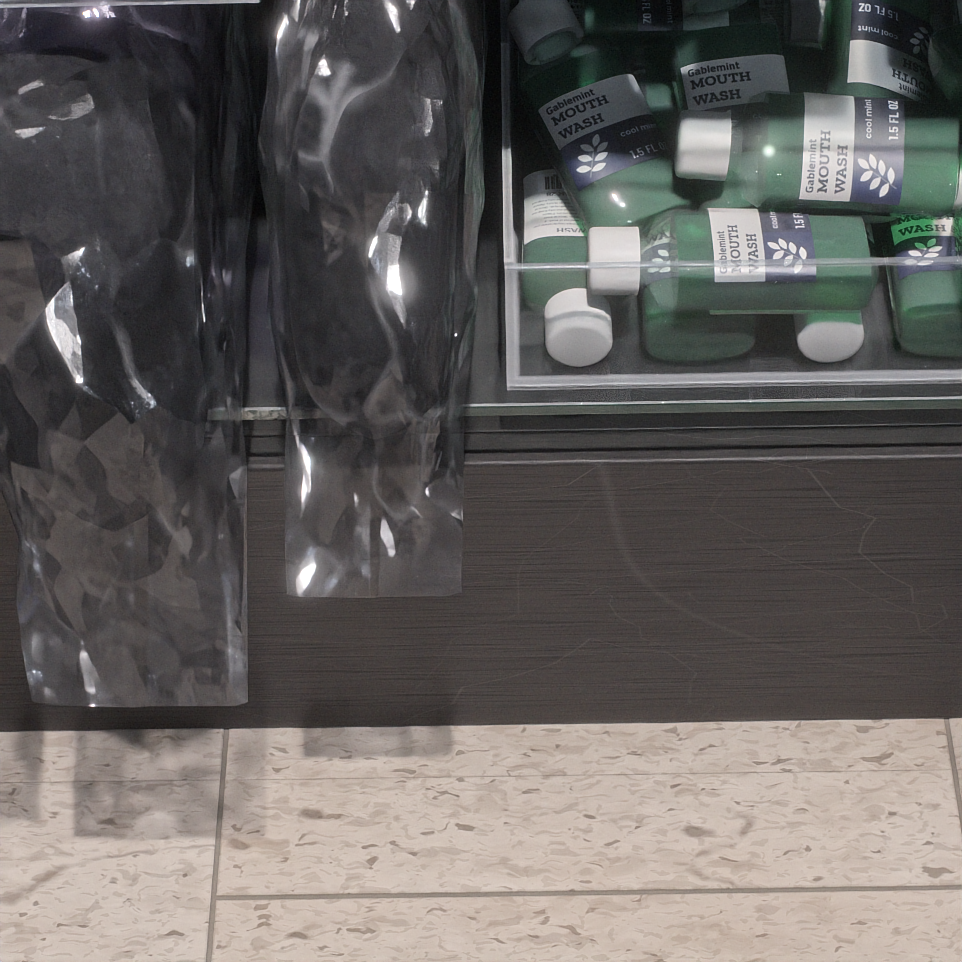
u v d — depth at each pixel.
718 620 0.896
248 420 0.835
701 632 0.902
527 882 0.909
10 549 0.857
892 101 0.767
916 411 0.832
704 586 0.878
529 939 0.893
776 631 0.902
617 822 0.925
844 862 0.912
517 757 0.946
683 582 0.876
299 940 0.895
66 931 0.898
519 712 0.947
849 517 0.844
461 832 0.924
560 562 0.865
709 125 0.762
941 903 0.899
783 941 0.890
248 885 0.910
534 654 0.914
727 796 0.932
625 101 0.792
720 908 0.900
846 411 0.832
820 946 0.889
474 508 0.839
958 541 0.856
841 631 0.902
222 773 0.945
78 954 0.892
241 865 0.916
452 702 0.941
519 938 0.893
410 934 0.895
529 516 0.843
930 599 0.886
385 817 0.929
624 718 0.951
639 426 0.829
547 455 0.821
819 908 0.899
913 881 0.906
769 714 0.949
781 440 0.824
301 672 0.923
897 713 0.949
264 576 0.871
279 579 0.873
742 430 0.827
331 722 0.952
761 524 0.847
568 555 0.862
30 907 0.905
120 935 0.897
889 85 0.798
